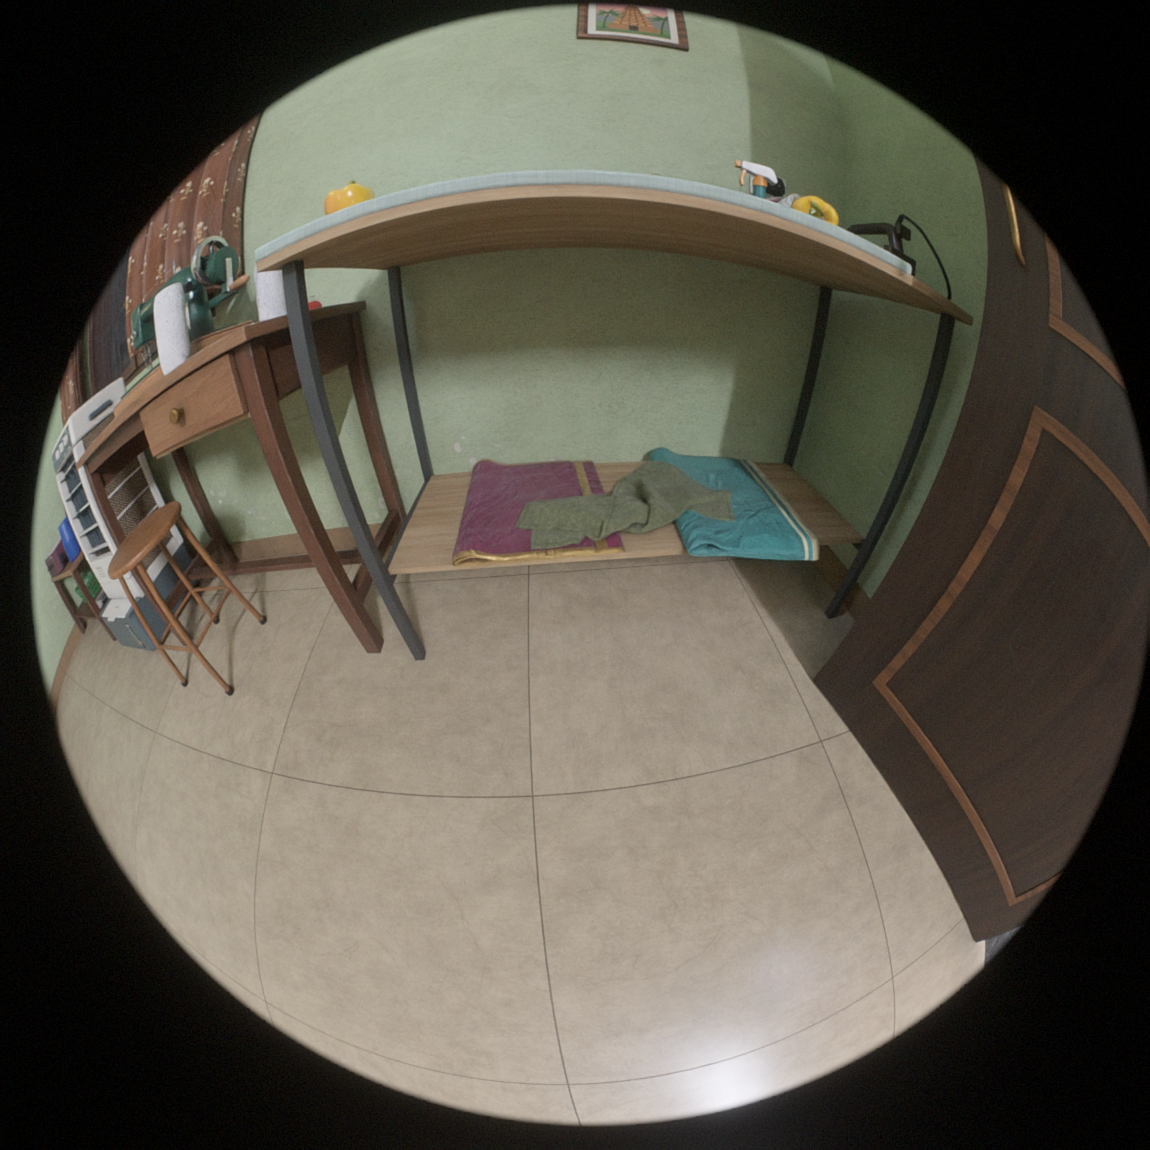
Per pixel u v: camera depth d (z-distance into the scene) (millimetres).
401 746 634
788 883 427
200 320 357
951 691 402
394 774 587
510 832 527
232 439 775
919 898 311
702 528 702
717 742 659
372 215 239
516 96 342
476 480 857
